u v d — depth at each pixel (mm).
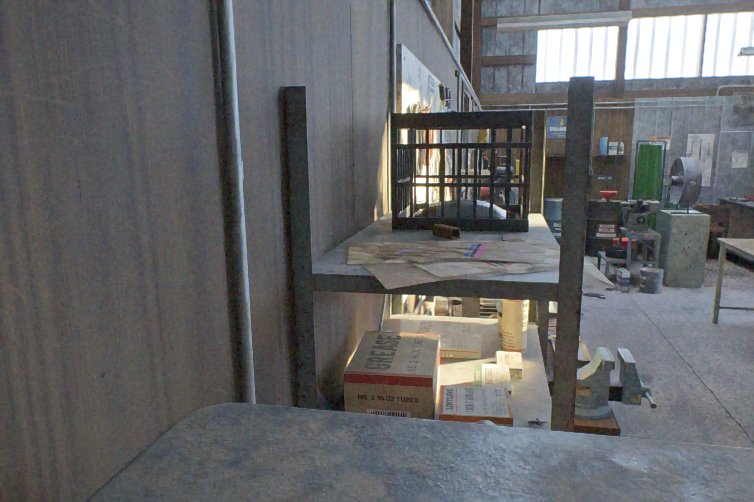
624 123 8910
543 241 1188
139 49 530
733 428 3573
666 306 6191
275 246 871
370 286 917
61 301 444
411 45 2116
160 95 565
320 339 1110
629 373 1863
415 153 1669
